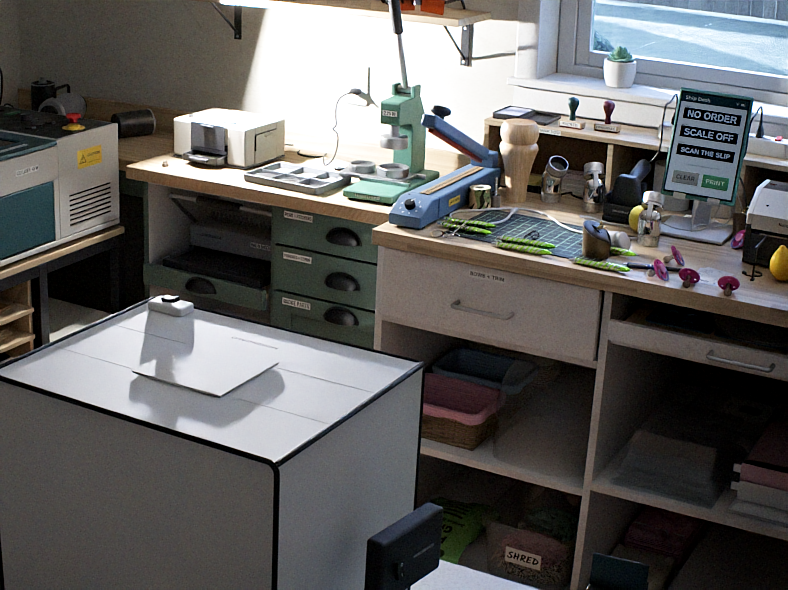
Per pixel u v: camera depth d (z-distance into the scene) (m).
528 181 3.327
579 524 2.875
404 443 1.587
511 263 2.783
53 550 1.566
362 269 3.378
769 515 2.641
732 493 2.770
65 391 1.504
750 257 2.726
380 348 3.058
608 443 2.887
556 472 2.927
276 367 1.577
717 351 2.580
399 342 3.136
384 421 1.528
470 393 3.172
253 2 3.608
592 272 2.683
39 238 3.506
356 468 1.490
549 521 3.153
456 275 2.878
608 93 3.283
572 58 3.484
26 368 1.566
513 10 3.403
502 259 2.792
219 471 1.385
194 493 1.413
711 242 2.863
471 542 3.182
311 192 3.407
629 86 3.326
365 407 1.478
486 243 2.861
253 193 3.471
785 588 2.922
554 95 3.384
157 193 3.770
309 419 1.439
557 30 3.474
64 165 3.537
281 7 3.562
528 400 3.287
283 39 3.820
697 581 2.964
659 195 2.842
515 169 3.139
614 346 2.783
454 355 3.362
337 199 3.373
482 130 3.541
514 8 3.400
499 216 3.050
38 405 1.515
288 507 1.374
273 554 1.369
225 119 3.722
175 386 1.521
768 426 2.888
